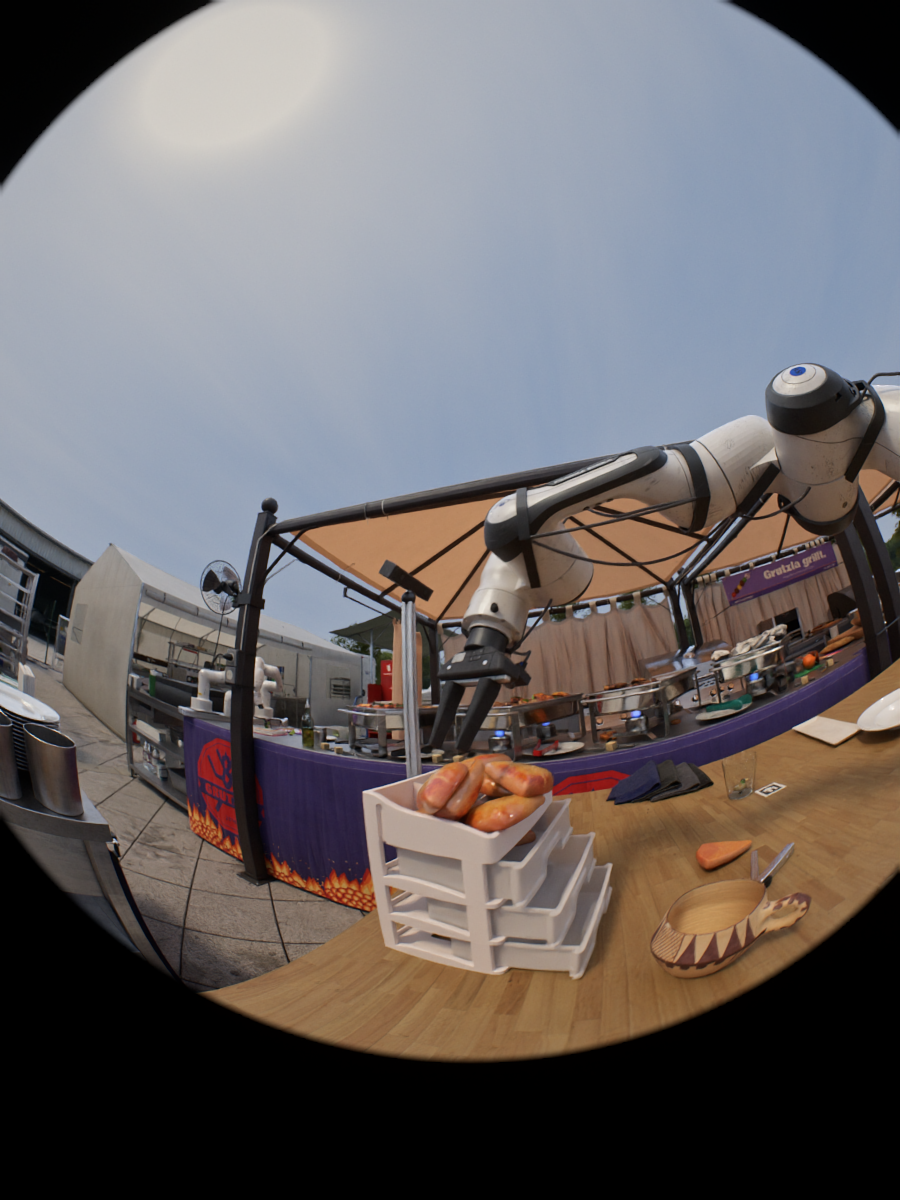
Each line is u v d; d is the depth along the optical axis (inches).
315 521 68.07
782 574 128.04
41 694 59.93
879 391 6.98
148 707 69.20
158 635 225.09
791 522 124.66
